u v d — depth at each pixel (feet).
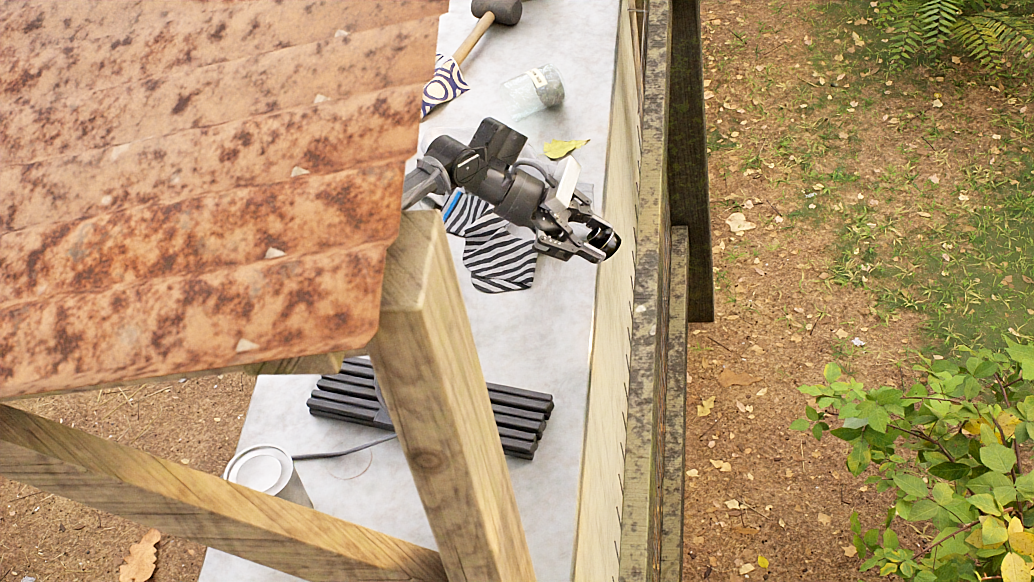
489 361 6.952
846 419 7.380
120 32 3.507
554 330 7.028
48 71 3.542
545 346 6.962
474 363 3.090
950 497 6.512
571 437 6.539
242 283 2.637
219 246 2.792
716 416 9.943
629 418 5.979
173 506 3.448
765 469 9.561
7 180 3.210
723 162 11.793
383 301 2.626
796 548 9.093
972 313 10.137
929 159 11.421
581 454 6.469
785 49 12.720
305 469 6.660
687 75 8.744
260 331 2.572
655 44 7.663
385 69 3.029
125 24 3.622
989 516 6.421
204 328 2.621
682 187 9.505
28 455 3.339
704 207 9.630
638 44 10.778
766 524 9.256
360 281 2.535
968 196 11.058
